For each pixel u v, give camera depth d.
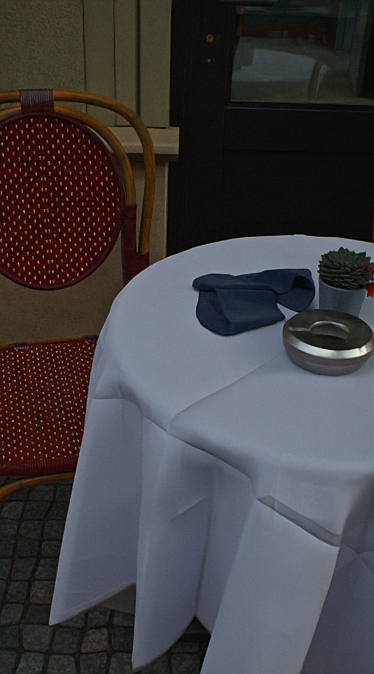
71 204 1.430
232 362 0.930
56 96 1.363
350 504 0.786
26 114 1.356
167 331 0.991
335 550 0.801
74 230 1.446
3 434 1.241
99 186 1.423
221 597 0.949
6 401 1.326
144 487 0.884
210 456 0.823
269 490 0.776
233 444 0.790
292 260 1.201
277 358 0.942
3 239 1.416
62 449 1.211
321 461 0.764
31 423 1.273
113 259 1.762
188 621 0.999
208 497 0.879
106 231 1.454
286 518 0.778
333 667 1.029
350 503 0.785
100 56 1.565
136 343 0.955
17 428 1.257
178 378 0.889
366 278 0.986
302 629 0.830
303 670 1.004
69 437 1.239
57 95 1.363
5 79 1.580
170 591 0.911
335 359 0.885
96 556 1.044
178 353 0.944
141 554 0.893
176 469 0.840
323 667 1.031
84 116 1.378
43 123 1.372
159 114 1.619
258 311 1.033
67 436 1.242
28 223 1.422
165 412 0.837
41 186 1.409
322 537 0.786
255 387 0.884
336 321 0.954
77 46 1.546
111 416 0.953
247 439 0.792
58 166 1.405
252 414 0.832
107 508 1.010
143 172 1.655
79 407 1.316
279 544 0.786
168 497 0.852
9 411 1.298
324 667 1.033
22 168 1.389
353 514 0.819
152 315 1.026
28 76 1.577
